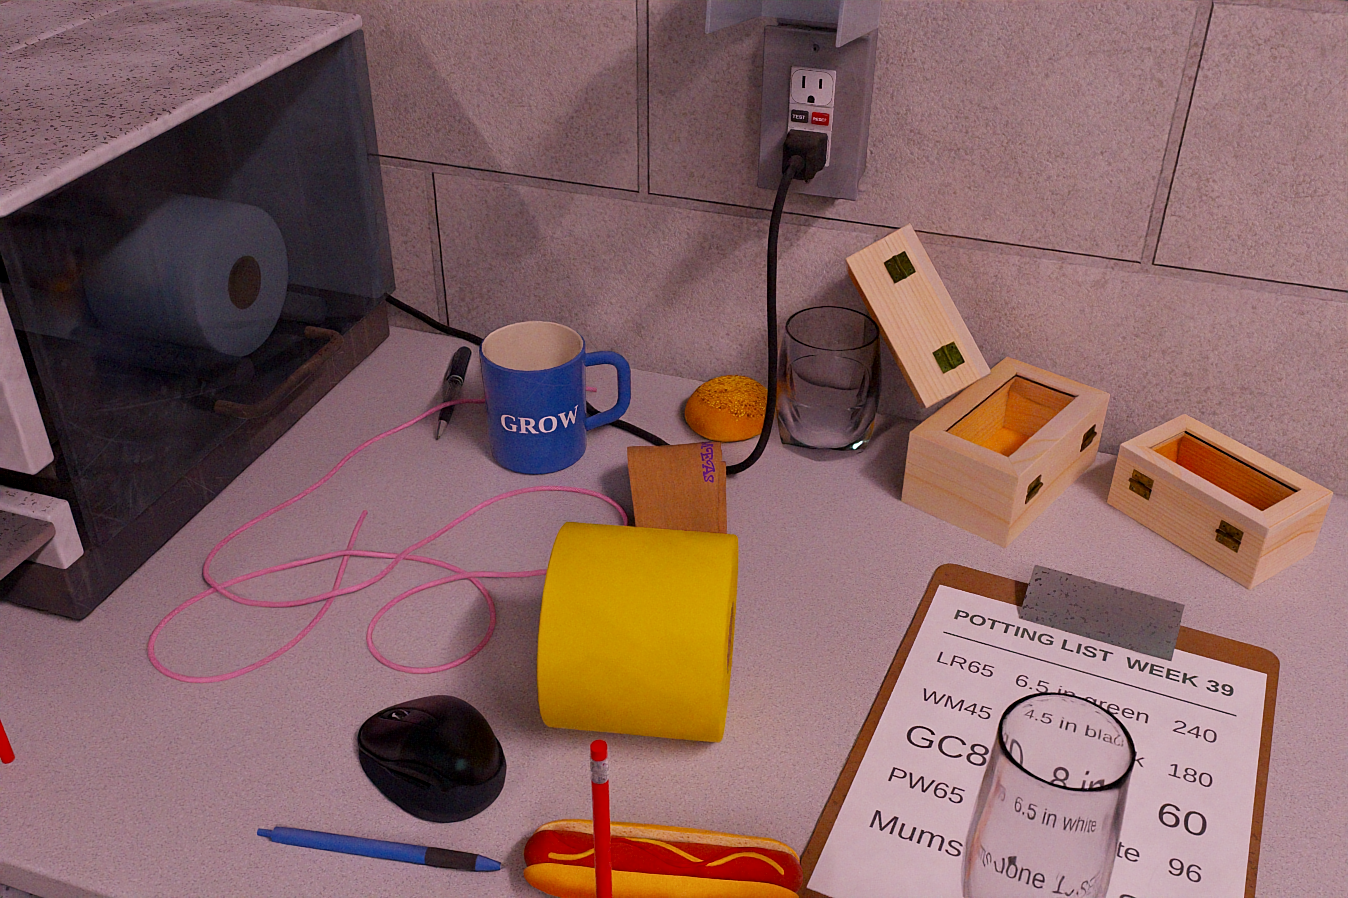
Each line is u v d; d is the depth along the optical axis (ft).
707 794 2.494
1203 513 3.047
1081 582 2.919
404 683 2.737
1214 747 2.586
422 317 4.041
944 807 2.454
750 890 2.200
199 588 2.988
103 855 2.365
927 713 2.657
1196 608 2.955
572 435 3.344
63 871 2.335
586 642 2.385
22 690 2.712
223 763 2.550
